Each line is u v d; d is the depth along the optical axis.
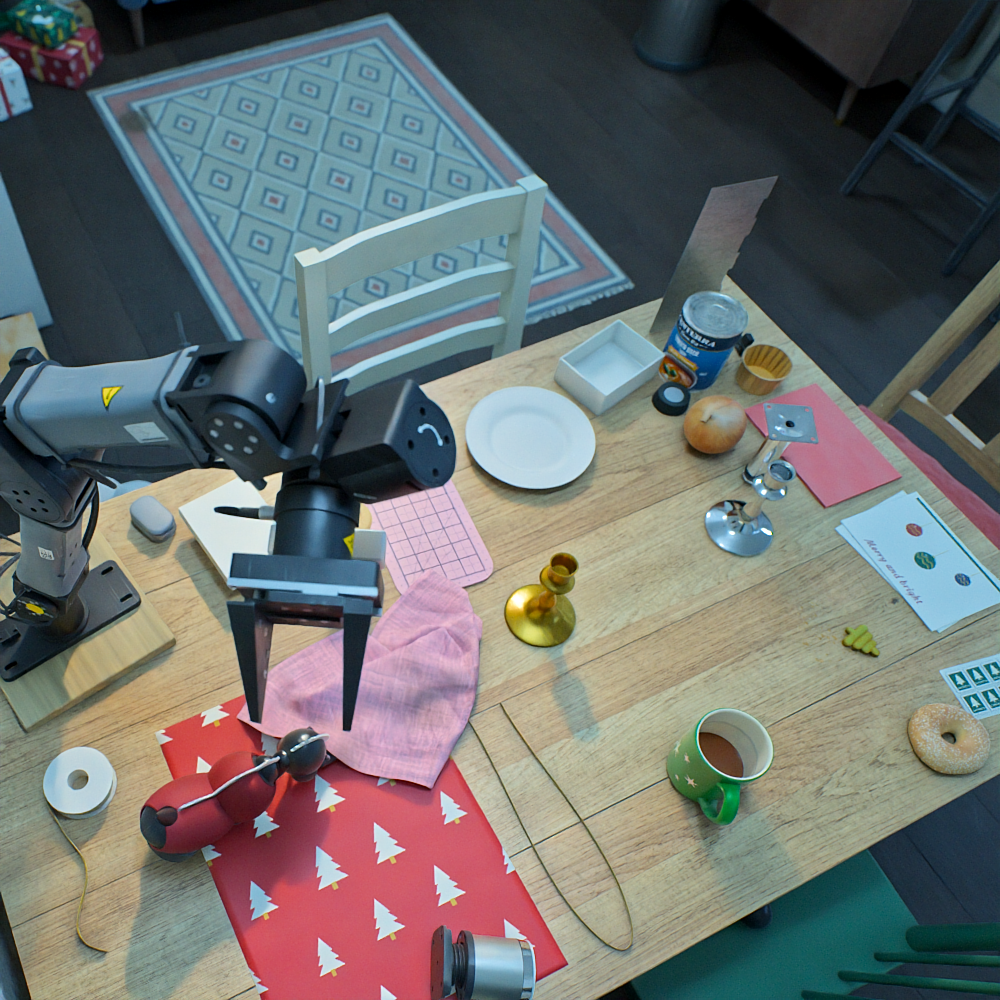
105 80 2.932
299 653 1.095
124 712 1.057
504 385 1.311
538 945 0.932
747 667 1.090
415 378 2.303
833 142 2.792
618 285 2.471
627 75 2.962
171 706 1.061
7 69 2.739
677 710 1.062
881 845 1.723
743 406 1.294
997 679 1.082
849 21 2.620
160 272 2.490
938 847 1.721
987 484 2.147
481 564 1.157
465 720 1.042
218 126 2.806
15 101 2.808
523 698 1.069
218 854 0.976
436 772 1.010
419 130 2.802
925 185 2.693
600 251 2.534
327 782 1.016
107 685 1.074
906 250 2.551
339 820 0.995
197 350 0.602
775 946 1.208
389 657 1.068
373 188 2.663
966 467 2.171
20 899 0.952
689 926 0.942
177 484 1.220
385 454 0.557
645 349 1.305
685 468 1.238
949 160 2.752
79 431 0.656
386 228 1.292
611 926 0.942
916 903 1.670
